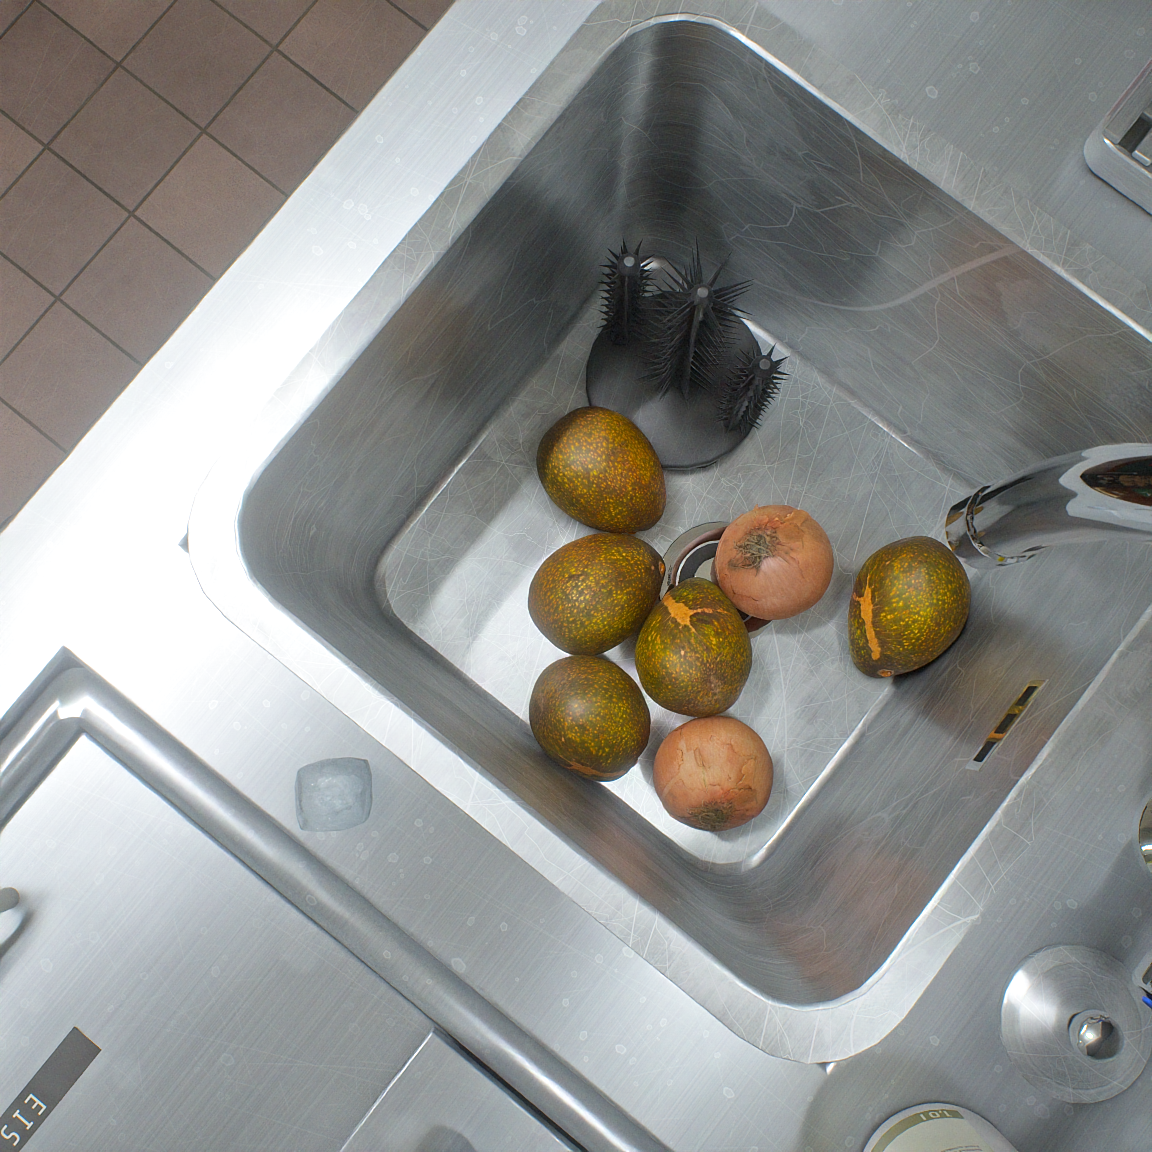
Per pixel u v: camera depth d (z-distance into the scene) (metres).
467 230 0.495
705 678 0.636
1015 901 0.459
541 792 0.524
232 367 0.485
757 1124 0.450
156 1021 0.467
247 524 0.485
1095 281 0.487
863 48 0.500
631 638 0.718
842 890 0.553
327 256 0.491
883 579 0.654
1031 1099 0.451
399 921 0.459
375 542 0.700
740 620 0.664
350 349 0.485
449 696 0.603
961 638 0.669
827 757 0.709
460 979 0.464
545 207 0.560
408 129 0.497
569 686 0.633
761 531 0.661
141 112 1.449
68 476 0.480
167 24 1.462
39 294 1.423
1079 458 0.254
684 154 0.613
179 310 1.420
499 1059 0.455
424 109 0.498
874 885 0.522
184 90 1.452
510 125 0.496
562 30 0.502
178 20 1.463
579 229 0.630
